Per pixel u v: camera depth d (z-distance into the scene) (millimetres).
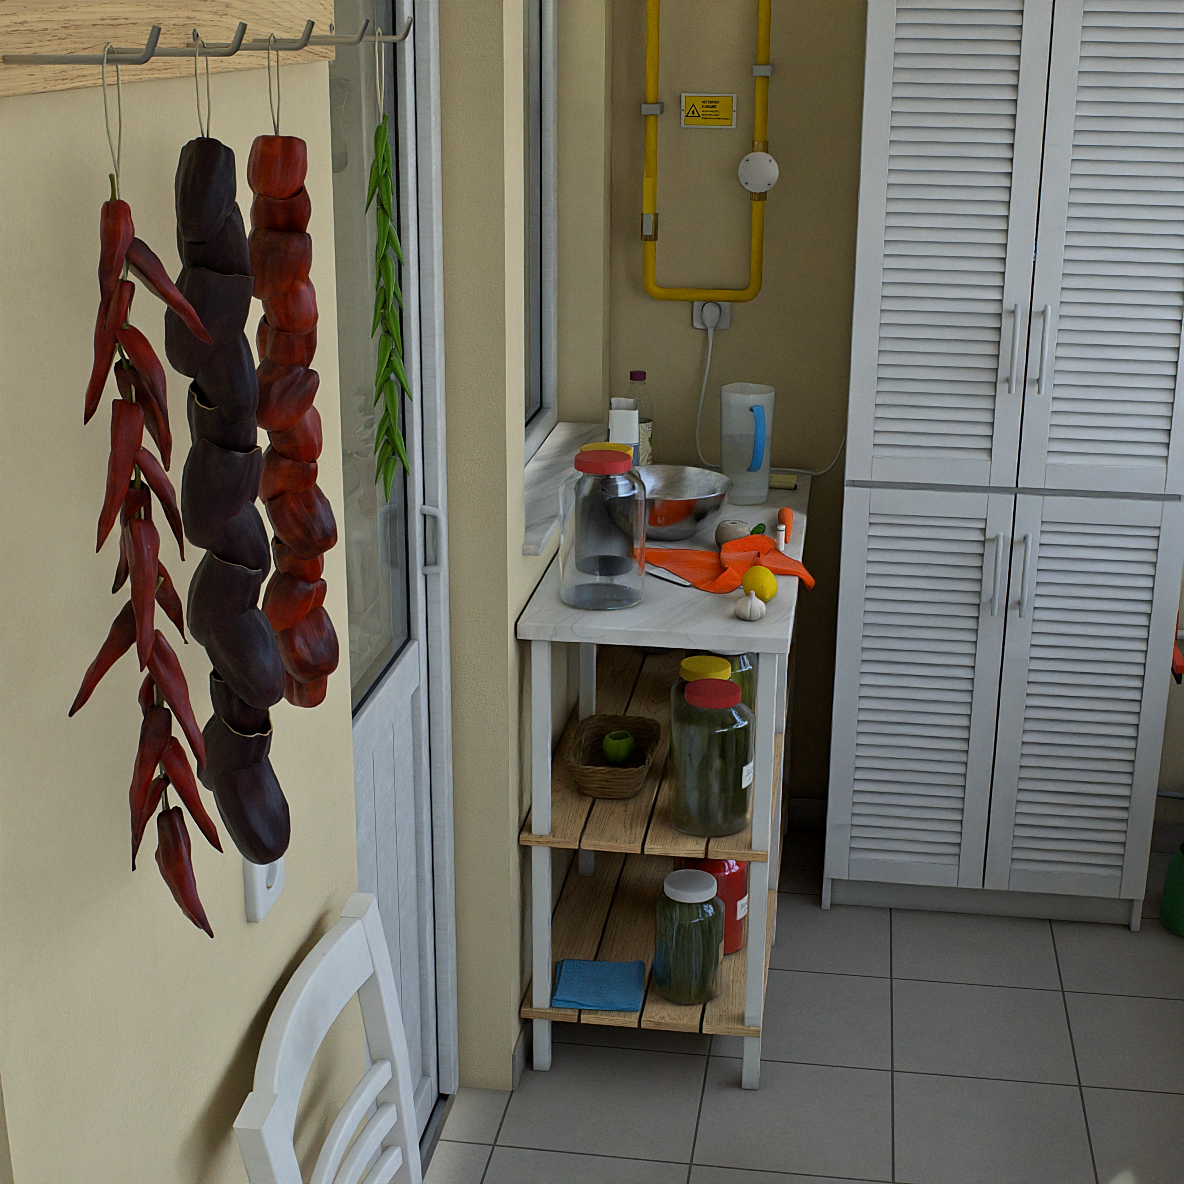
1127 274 3330
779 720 3537
